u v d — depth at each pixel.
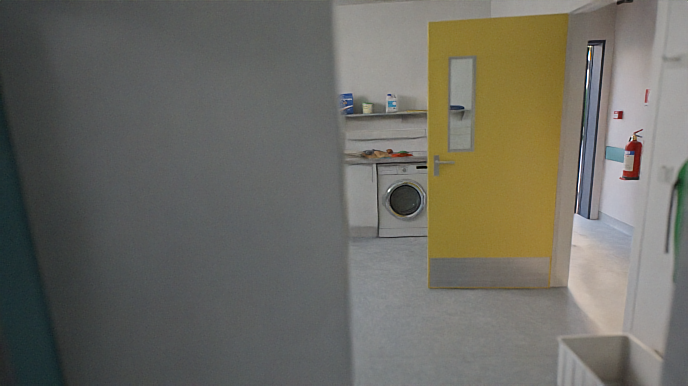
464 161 3.068
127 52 1.101
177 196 1.181
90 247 1.233
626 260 3.708
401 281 3.484
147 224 1.206
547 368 2.287
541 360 2.358
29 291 1.212
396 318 2.889
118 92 1.126
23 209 1.199
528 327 2.702
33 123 1.160
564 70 2.865
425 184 4.454
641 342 2.142
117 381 1.332
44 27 1.100
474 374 2.264
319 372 1.279
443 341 2.588
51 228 1.227
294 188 1.155
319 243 1.186
